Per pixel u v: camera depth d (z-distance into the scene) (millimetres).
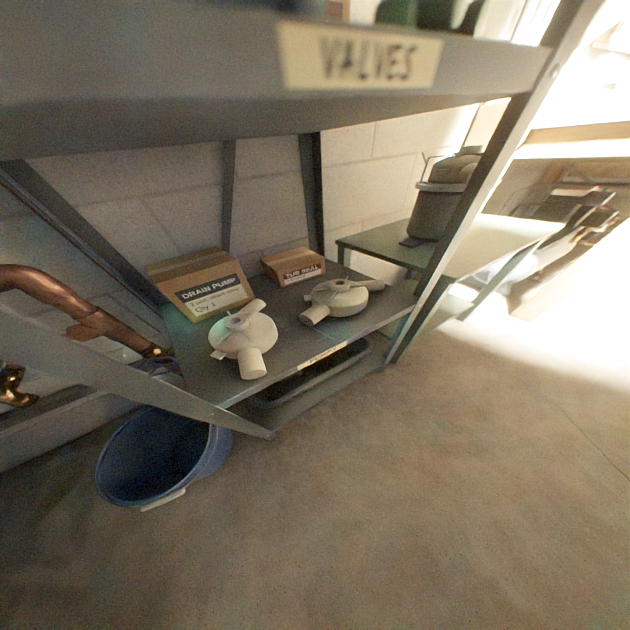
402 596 439
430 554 480
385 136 556
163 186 398
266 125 225
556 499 531
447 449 634
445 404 739
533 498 536
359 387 819
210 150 397
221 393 340
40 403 562
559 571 446
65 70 76
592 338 900
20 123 102
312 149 481
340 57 111
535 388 755
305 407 668
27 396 331
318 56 106
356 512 545
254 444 693
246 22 88
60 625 449
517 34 515
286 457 655
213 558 504
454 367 850
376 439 672
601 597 418
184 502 592
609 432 632
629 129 550
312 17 97
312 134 457
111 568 506
